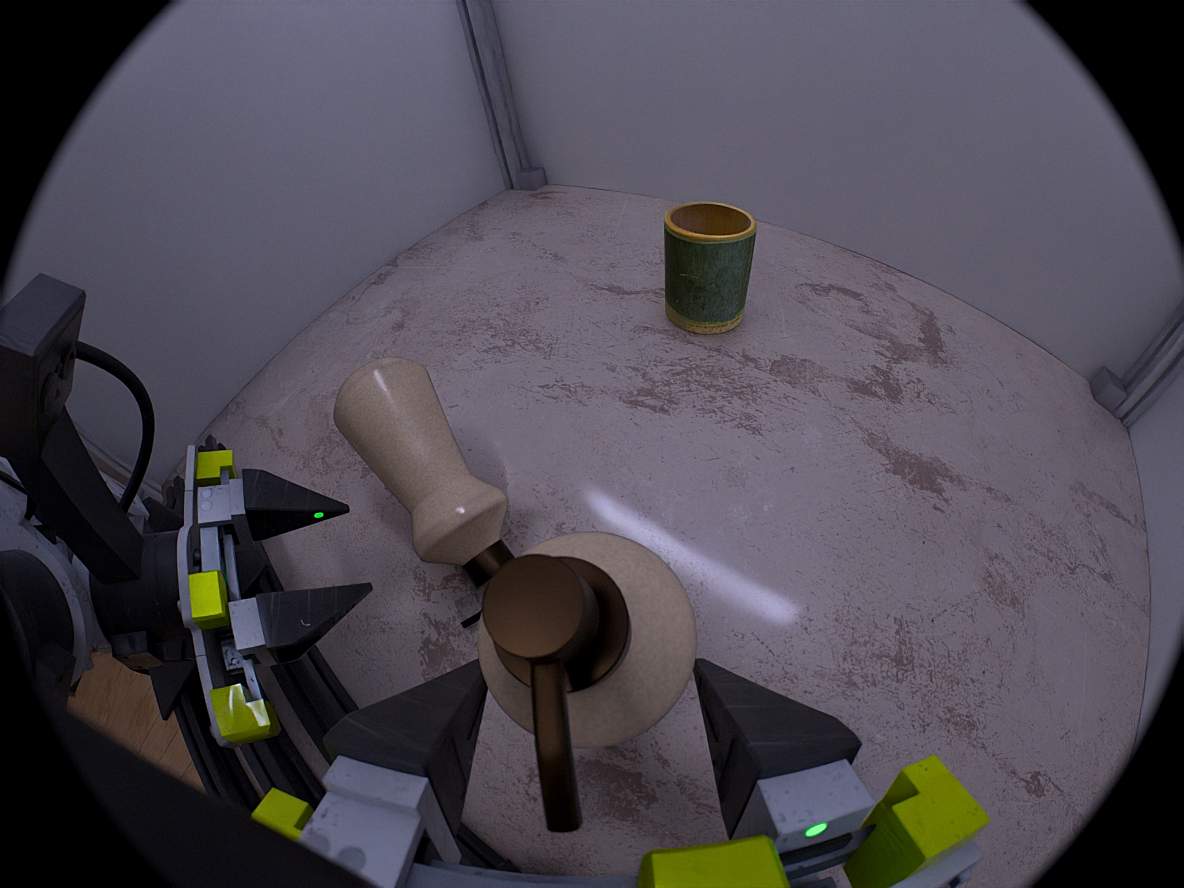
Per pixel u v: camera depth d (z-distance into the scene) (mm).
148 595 88
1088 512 177
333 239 443
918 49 172
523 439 299
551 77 438
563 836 147
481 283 442
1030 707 123
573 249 459
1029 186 189
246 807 129
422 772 57
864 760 145
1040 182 175
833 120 296
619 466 275
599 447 286
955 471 231
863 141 293
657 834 144
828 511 234
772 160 383
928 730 143
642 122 438
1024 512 198
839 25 202
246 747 149
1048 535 182
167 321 288
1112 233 133
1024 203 206
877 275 375
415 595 238
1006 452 229
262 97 244
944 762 128
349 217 445
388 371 210
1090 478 191
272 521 160
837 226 397
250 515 146
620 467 275
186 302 302
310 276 442
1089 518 174
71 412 194
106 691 741
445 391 342
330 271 464
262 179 311
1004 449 231
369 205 460
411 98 404
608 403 308
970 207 259
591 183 578
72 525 54
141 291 241
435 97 431
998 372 276
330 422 345
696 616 212
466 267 474
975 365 284
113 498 79
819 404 283
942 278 343
